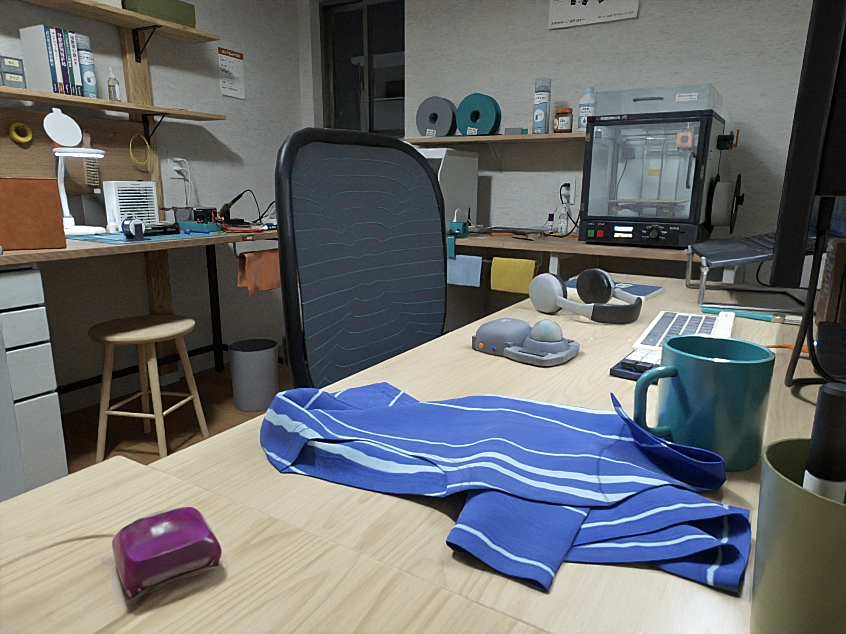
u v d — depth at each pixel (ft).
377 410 1.721
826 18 1.220
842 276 2.716
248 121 9.732
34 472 5.251
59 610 0.911
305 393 1.719
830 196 1.550
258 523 1.130
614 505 1.278
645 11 7.524
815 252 1.776
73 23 7.322
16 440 2.554
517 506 1.234
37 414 5.204
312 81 10.462
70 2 6.691
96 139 7.535
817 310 2.989
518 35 8.409
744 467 1.488
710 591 1.059
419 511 1.292
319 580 0.972
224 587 0.956
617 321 2.976
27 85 6.980
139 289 8.457
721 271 7.623
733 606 1.024
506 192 8.945
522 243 6.875
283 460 1.491
